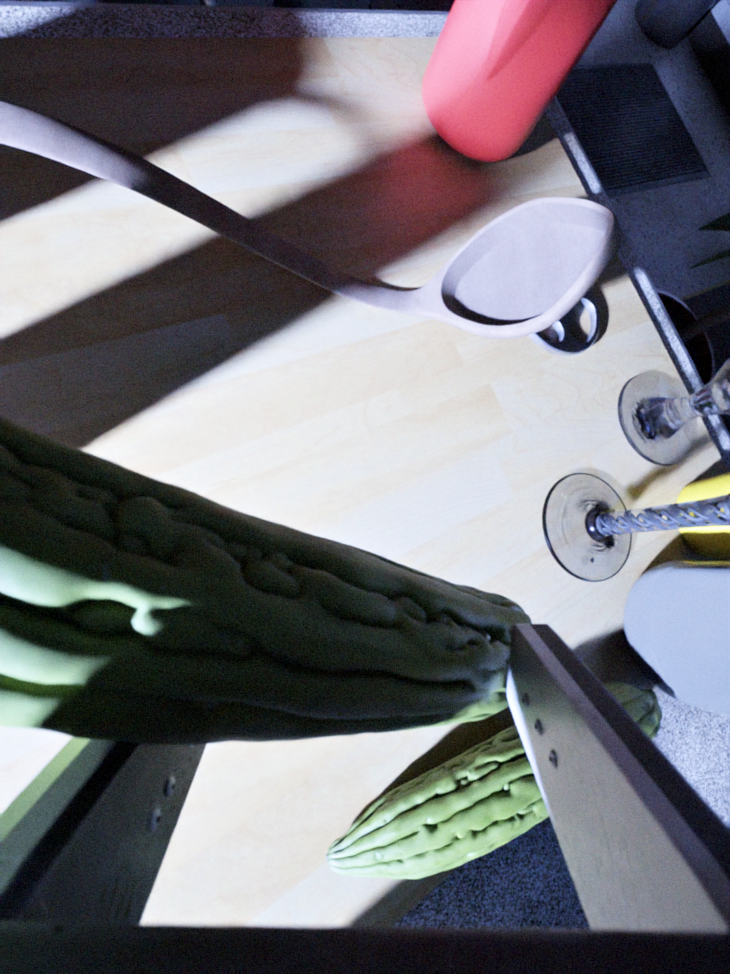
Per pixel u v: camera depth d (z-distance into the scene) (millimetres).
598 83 1629
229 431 211
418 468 239
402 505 232
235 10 267
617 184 1548
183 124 236
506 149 287
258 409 218
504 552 246
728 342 1565
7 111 153
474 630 94
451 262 246
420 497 236
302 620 58
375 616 69
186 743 55
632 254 339
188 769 77
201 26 257
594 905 59
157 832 66
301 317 235
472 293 250
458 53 249
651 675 240
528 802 181
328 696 62
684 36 1912
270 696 56
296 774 191
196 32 255
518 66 239
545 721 75
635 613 245
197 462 204
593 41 1686
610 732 59
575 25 223
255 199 241
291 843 185
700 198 1701
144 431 199
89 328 200
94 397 195
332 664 61
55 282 200
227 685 52
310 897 183
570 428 279
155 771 65
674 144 1706
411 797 183
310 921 181
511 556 246
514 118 265
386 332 250
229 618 51
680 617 221
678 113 1760
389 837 174
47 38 222
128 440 196
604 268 204
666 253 1564
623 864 52
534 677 80
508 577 243
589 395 290
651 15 1764
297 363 229
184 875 171
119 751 58
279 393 223
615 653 255
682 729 264
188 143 235
